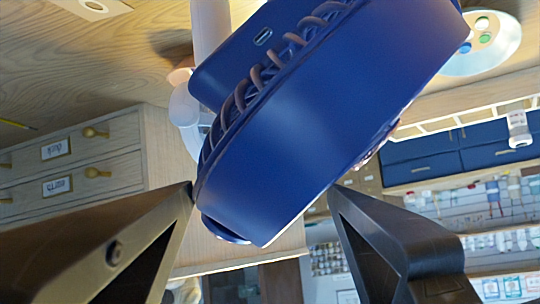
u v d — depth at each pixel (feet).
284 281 8.420
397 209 0.350
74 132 1.512
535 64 1.648
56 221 0.211
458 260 0.284
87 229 0.208
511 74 1.698
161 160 1.439
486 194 7.516
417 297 0.248
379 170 7.197
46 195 1.530
